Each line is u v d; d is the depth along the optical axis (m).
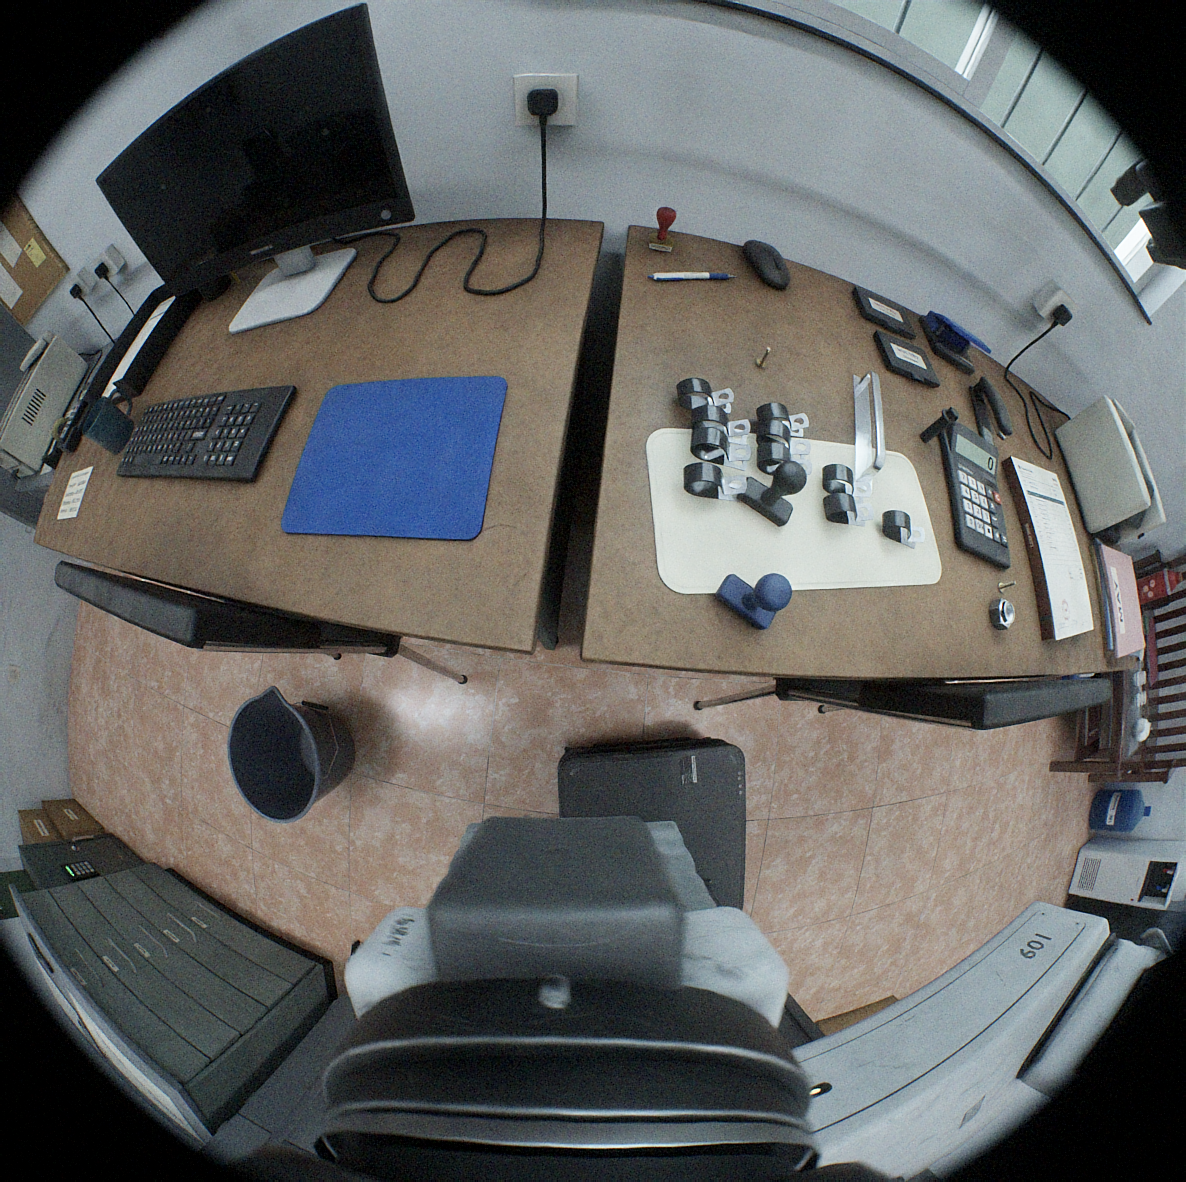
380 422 0.379
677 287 0.461
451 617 0.335
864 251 0.447
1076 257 0.192
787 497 0.379
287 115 0.167
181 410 0.374
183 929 0.479
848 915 0.868
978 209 0.261
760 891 0.905
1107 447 0.330
